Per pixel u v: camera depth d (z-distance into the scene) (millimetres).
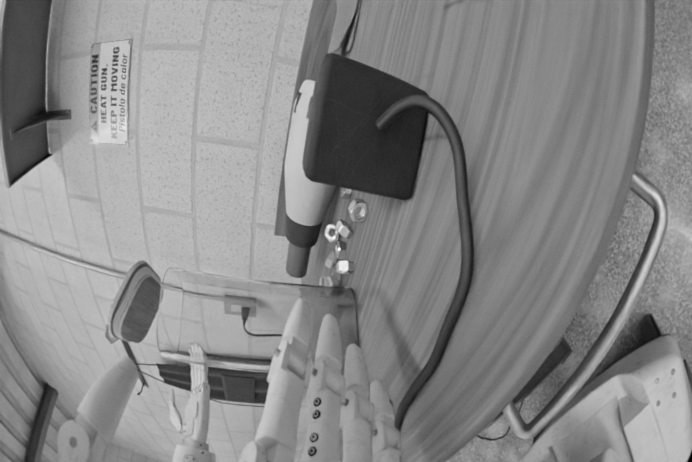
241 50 497
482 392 91
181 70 467
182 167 572
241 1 442
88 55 322
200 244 682
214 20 442
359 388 107
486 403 87
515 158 89
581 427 253
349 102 137
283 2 472
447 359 119
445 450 103
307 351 99
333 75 129
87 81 352
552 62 64
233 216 676
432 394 125
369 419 96
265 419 64
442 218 139
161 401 993
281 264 790
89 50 318
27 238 376
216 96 526
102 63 355
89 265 552
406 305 166
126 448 1314
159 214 601
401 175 161
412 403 141
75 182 442
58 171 393
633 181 65
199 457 270
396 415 145
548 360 460
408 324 160
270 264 779
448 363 118
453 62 131
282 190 645
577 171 58
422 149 163
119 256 602
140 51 399
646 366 124
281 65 542
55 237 459
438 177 145
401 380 158
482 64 107
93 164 455
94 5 267
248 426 1261
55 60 255
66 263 516
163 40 414
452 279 125
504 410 143
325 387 90
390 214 201
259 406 1076
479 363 97
